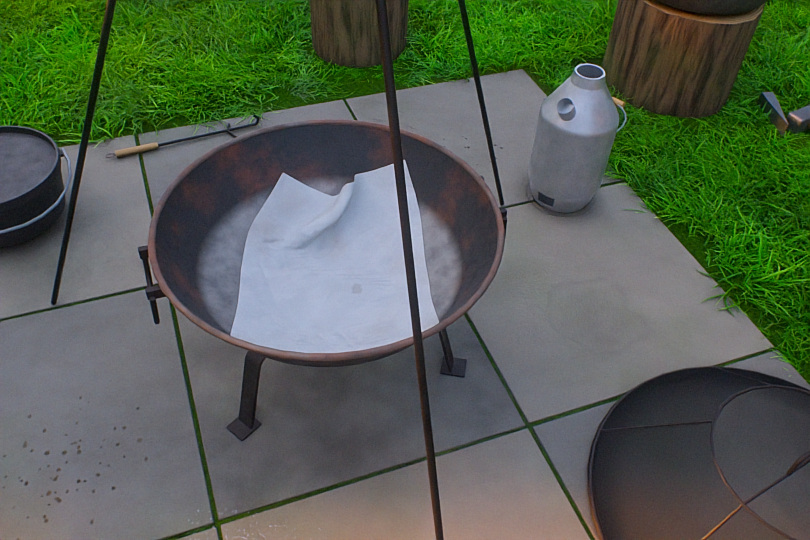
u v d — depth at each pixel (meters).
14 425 1.394
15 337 1.540
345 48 2.297
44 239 1.747
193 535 1.258
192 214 1.372
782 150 2.065
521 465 1.374
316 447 1.384
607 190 1.952
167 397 1.450
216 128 2.083
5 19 2.429
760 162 2.007
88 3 2.507
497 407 1.462
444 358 1.536
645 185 1.978
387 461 1.369
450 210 1.439
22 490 1.303
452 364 1.521
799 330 1.635
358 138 1.510
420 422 1.431
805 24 2.605
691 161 2.038
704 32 2.022
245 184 1.470
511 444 1.404
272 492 1.318
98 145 2.009
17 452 1.355
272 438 1.394
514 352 1.560
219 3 2.534
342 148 1.518
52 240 1.745
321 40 2.329
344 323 1.349
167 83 2.184
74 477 1.324
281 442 1.389
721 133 2.113
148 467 1.343
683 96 2.165
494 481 1.349
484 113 1.557
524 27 2.490
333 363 1.153
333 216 1.466
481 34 2.437
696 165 2.028
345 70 2.328
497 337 1.587
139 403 1.438
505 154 2.047
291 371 1.505
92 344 1.534
